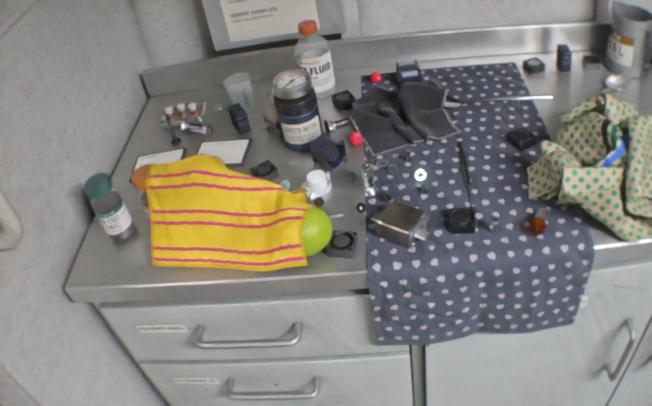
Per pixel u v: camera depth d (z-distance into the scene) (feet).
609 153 2.208
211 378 2.993
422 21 3.614
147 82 3.595
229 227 2.444
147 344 2.800
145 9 3.588
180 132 3.273
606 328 2.613
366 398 3.094
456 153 2.723
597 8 3.393
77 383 2.545
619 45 2.932
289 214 2.272
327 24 3.397
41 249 2.409
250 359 2.898
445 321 2.437
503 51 3.359
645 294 2.424
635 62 2.929
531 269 2.203
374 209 2.526
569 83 3.047
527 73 3.182
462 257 2.228
